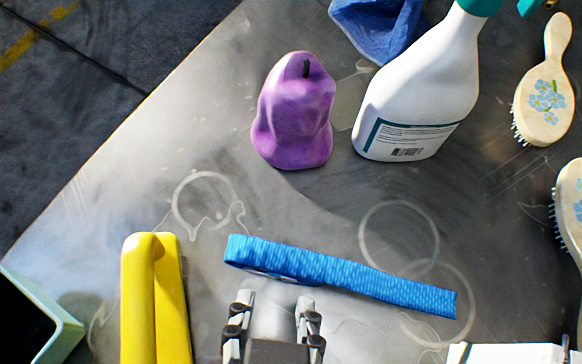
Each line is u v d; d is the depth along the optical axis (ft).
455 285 1.250
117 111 4.908
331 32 1.681
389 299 1.043
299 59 1.125
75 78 5.104
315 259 1.077
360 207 1.351
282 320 1.188
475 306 1.223
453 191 1.389
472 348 1.023
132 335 0.903
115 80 5.108
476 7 0.798
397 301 1.042
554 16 1.634
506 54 1.675
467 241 1.313
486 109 1.545
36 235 1.265
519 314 1.215
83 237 1.270
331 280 1.056
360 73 1.593
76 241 1.263
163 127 1.454
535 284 1.257
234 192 1.357
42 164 4.565
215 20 5.606
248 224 1.311
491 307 1.223
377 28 1.684
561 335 1.189
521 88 1.453
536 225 1.345
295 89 1.098
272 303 1.208
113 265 1.237
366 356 1.153
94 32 5.451
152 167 1.385
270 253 1.078
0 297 1.008
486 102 1.559
